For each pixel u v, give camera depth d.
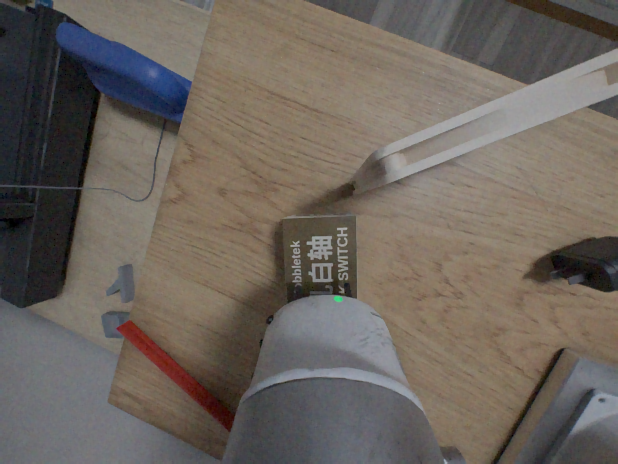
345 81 0.185
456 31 0.826
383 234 0.201
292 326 0.100
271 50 0.189
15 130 0.250
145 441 0.271
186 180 0.218
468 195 0.187
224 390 0.253
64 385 0.290
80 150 0.275
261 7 0.184
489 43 0.819
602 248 0.162
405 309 0.210
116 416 0.282
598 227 0.178
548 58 0.803
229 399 0.254
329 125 0.192
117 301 0.325
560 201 0.179
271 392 0.064
